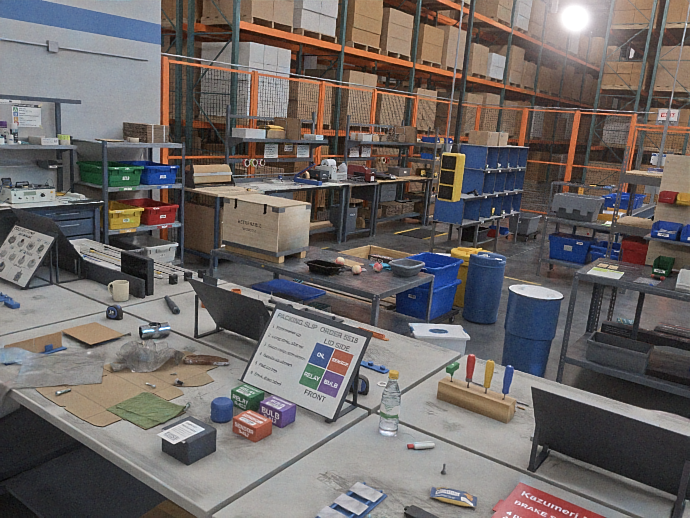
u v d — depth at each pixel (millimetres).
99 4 6226
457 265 5685
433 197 11412
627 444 1695
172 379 2252
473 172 8677
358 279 4806
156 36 6838
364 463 1803
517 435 2040
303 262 5223
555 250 8033
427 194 11219
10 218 5788
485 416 2157
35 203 5467
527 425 2115
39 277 3410
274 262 5144
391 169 11102
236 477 1686
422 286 5413
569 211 7820
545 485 1762
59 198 5835
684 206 4589
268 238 5098
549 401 1757
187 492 1604
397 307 5609
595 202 7637
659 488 1762
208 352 2534
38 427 3094
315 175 8955
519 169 9678
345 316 5200
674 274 4555
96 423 1905
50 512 2469
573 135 13021
